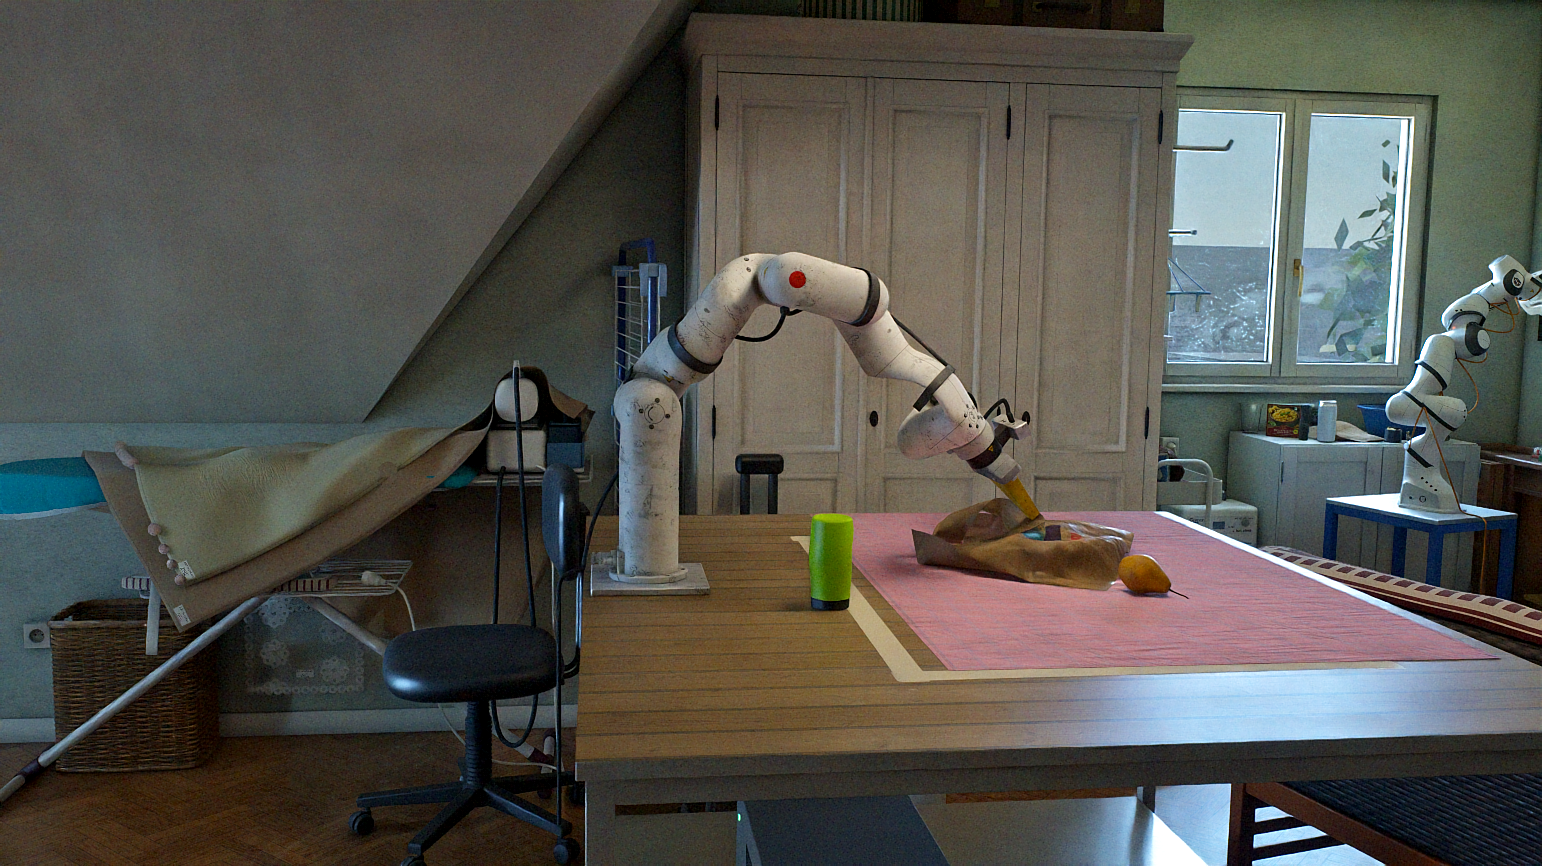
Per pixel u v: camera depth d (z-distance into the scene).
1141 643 1.841
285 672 3.881
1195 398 5.537
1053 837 2.755
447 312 3.789
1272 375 5.583
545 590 4.013
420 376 3.895
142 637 3.612
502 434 3.470
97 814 3.357
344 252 3.375
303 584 3.396
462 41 2.931
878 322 2.153
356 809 3.415
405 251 3.389
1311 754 1.466
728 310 2.103
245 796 3.488
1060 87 3.470
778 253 3.422
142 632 3.611
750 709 1.535
